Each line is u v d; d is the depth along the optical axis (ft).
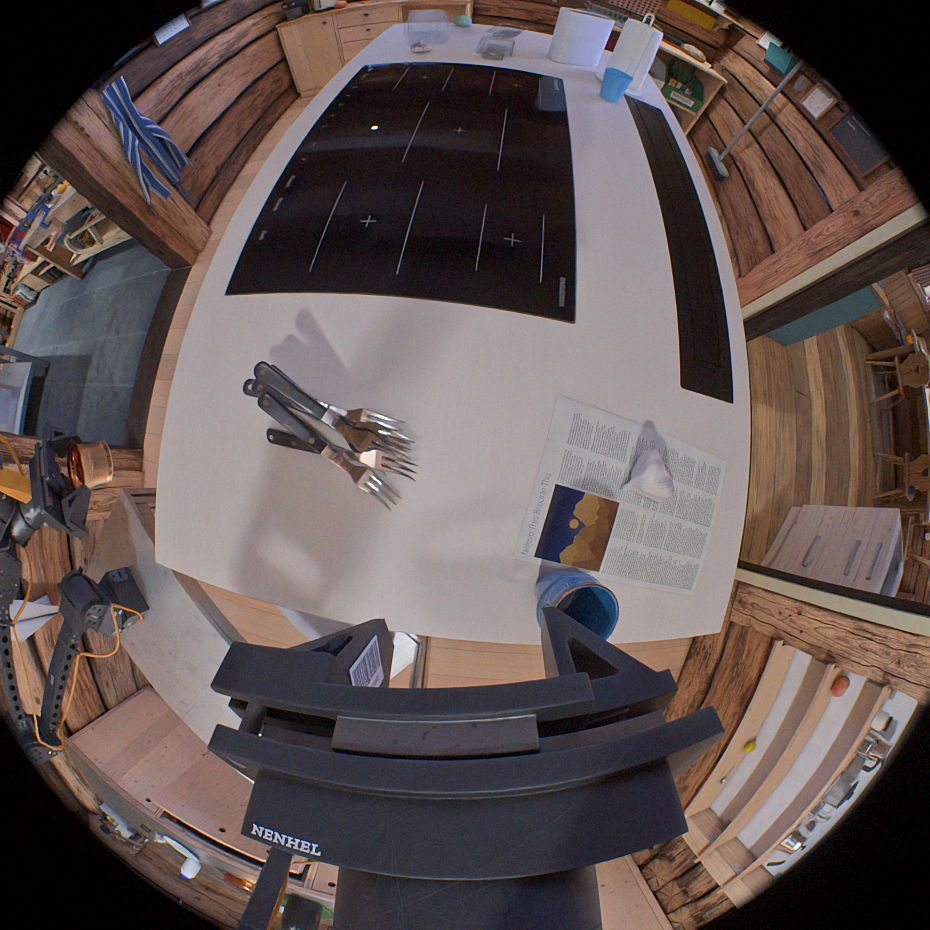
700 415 1.477
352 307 1.425
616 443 1.445
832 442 4.814
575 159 1.531
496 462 1.421
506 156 1.507
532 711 0.183
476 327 1.444
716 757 2.724
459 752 0.164
